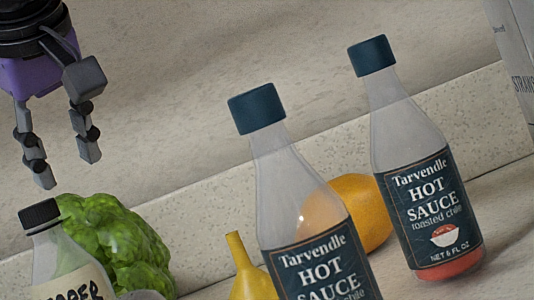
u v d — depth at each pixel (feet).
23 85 2.579
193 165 3.598
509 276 2.234
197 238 3.465
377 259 2.906
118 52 3.565
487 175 3.461
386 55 2.379
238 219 3.466
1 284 3.447
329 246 1.952
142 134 3.584
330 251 1.952
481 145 3.486
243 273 2.740
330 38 3.592
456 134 3.480
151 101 3.579
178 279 3.470
